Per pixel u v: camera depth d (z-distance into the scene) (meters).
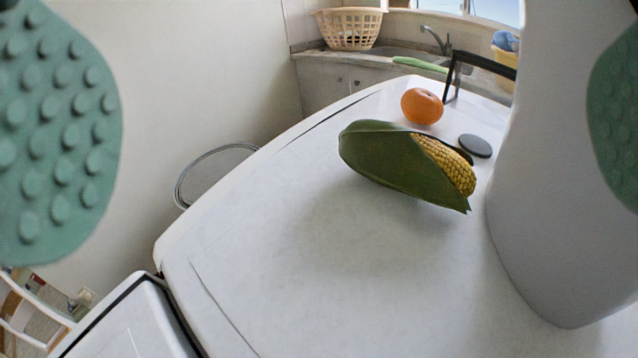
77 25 0.281
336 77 1.096
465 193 0.142
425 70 0.710
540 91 0.063
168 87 0.765
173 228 0.196
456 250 0.142
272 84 1.200
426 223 0.166
